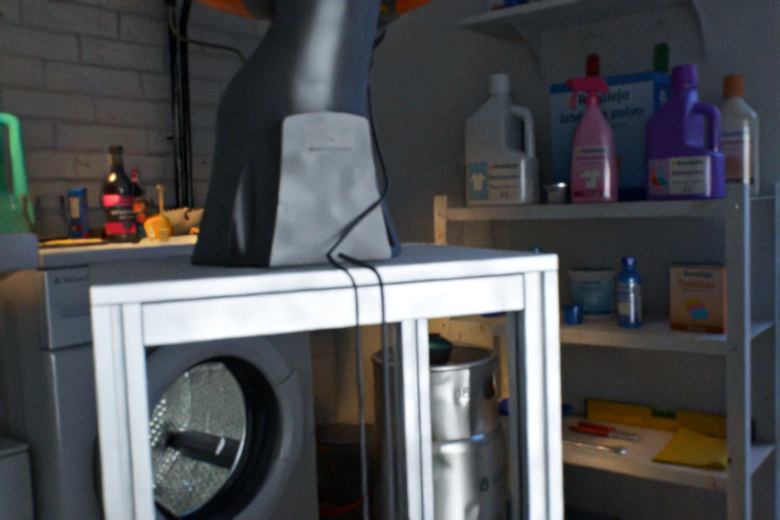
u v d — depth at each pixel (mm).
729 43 1786
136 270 808
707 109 1595
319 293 717
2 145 1538
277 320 703
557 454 821
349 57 826
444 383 1633
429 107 2312
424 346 1132
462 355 1891
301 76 803
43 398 1261
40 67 1812
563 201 1810
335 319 724
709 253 1850
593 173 1734
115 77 1964
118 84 1969
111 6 1951
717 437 1829
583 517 2076
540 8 1825
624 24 1932
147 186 2045
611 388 2031
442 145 2294
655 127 1639
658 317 1876
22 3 1774
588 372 2067
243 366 1545
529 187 1865
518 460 832
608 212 1682
